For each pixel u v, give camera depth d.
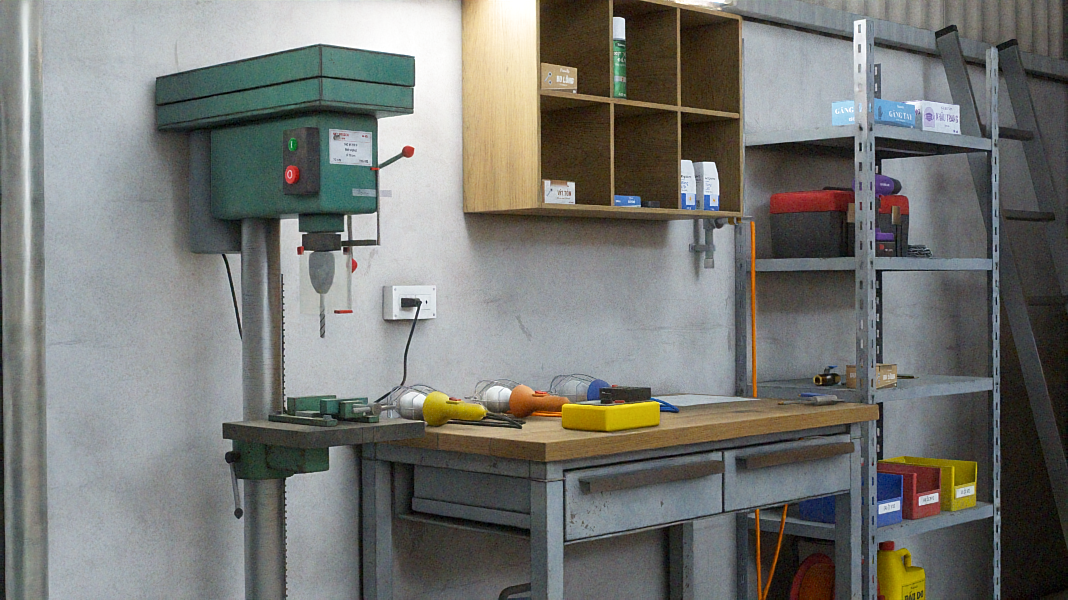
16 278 2.504
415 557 3.235
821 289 4.319
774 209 3.991
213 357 2.875
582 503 2.775
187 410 2.835
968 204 4.917
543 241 3.512
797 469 3.258
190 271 2.839
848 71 4.417
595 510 2.800
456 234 3.319
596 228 3.642
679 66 3.493
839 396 3.796
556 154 3.446
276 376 2.673
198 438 2.852
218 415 2.883
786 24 4.205
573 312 3.585
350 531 3.110
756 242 4.098
